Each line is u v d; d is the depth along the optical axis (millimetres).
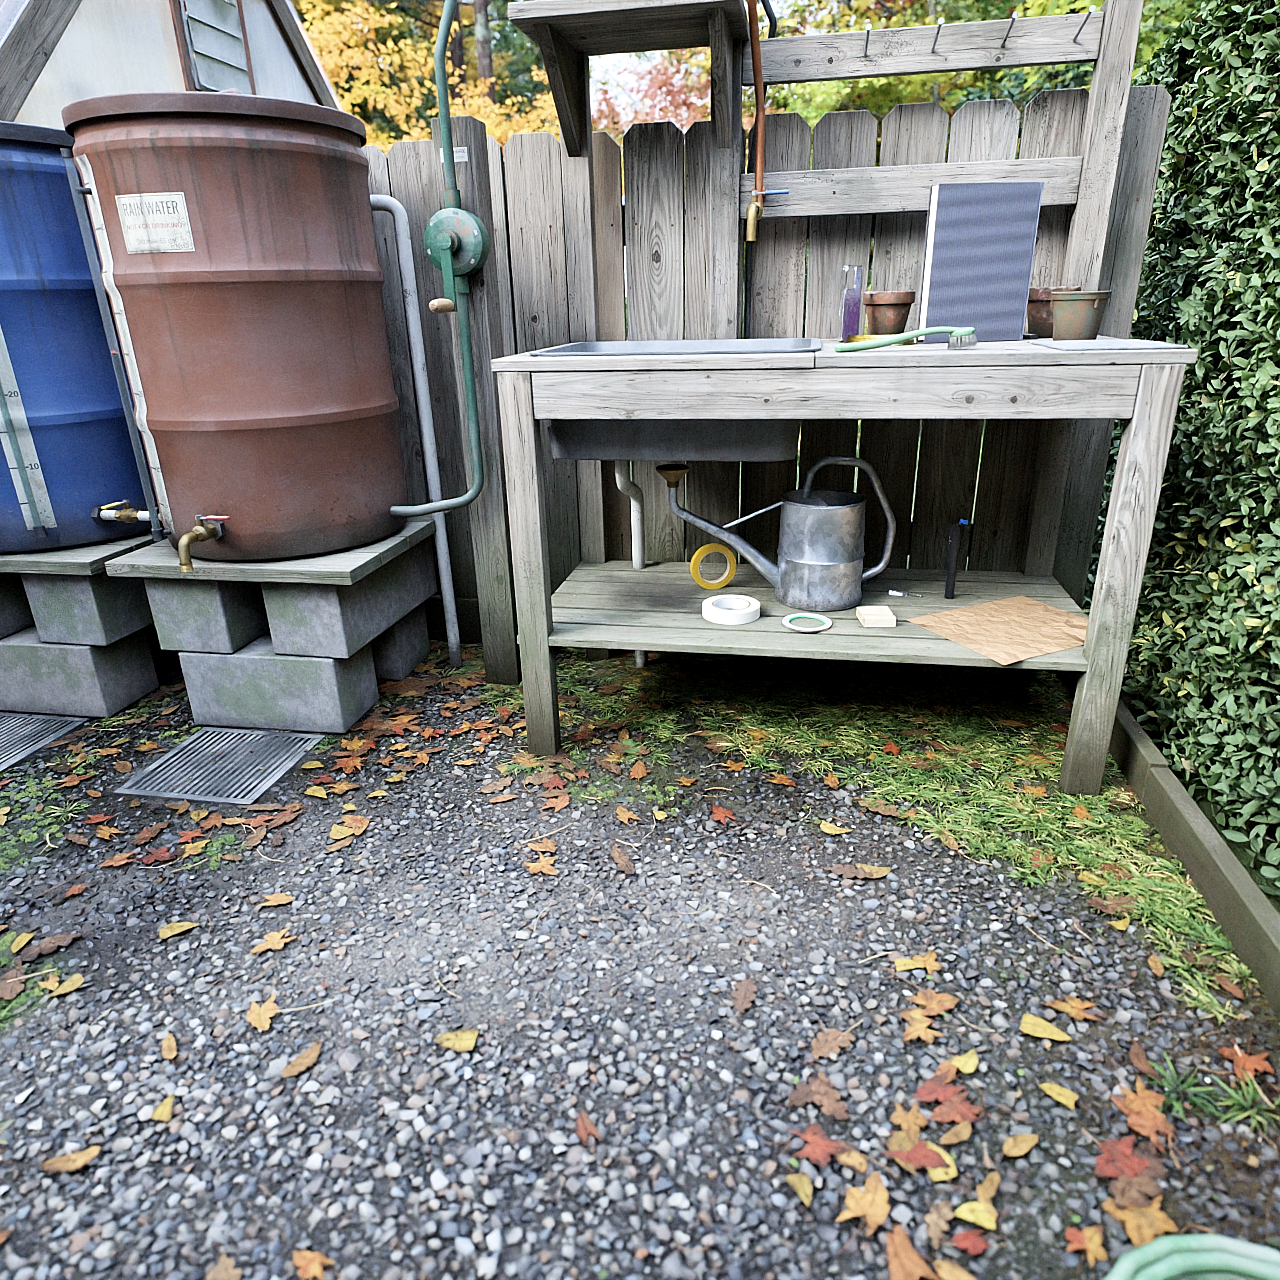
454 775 1850
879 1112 1064
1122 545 1525
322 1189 993
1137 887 1442
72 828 1697
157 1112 1085
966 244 1672
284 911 1454
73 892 1503
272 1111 1090
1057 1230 928
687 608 1951
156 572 1918
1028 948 1330
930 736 1947
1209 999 1215
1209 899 1391
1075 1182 980
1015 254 1689
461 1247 926
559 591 2087
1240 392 1609
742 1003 1231
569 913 1432
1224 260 1768
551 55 1731
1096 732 1659
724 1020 1214
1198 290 1833
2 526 1969
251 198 1643
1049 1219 942
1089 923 1374
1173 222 2056
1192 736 1656
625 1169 1009
